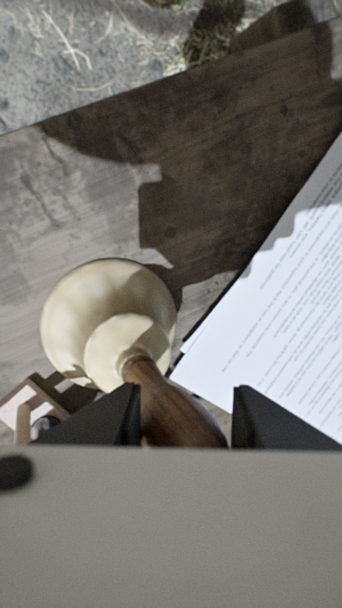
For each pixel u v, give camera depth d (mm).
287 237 264
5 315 237
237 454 58
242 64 238
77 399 264
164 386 153
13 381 249
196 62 1000
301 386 299
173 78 230
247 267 261
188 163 244
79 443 95
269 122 252
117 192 237
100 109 223
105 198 236
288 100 252
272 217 270
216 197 255
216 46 1002
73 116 220
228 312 266
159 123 234
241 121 247
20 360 247
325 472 54
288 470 54
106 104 223
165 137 237
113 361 198
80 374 243
